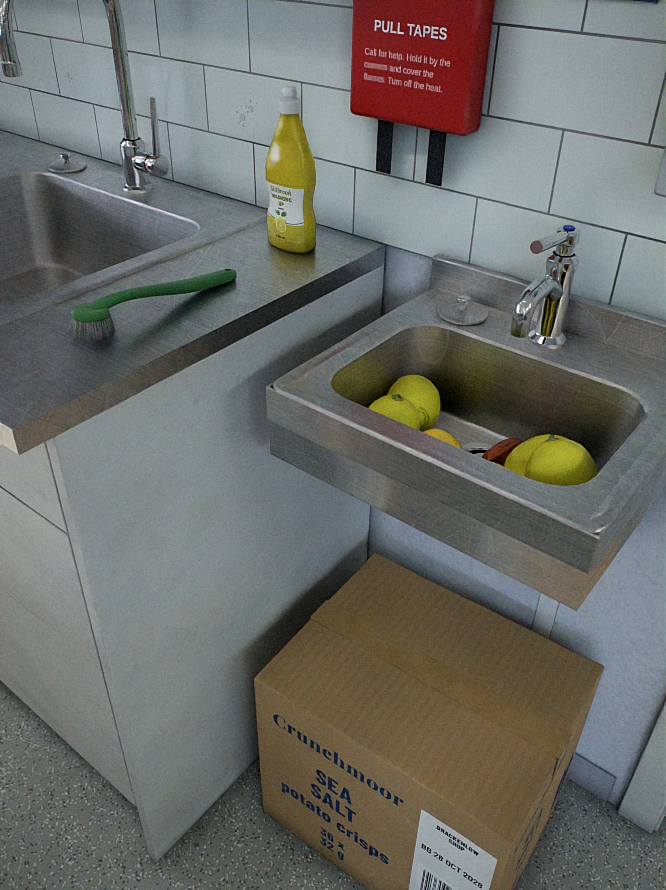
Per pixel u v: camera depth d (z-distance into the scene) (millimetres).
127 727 1074
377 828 1140
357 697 1121
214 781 1346
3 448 877
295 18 1053
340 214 1158
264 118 1167
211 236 1138
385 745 1059
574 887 1268
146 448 891
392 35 931
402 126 1024
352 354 939
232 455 1028
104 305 874
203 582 1087
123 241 1323
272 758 1240
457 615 1250
